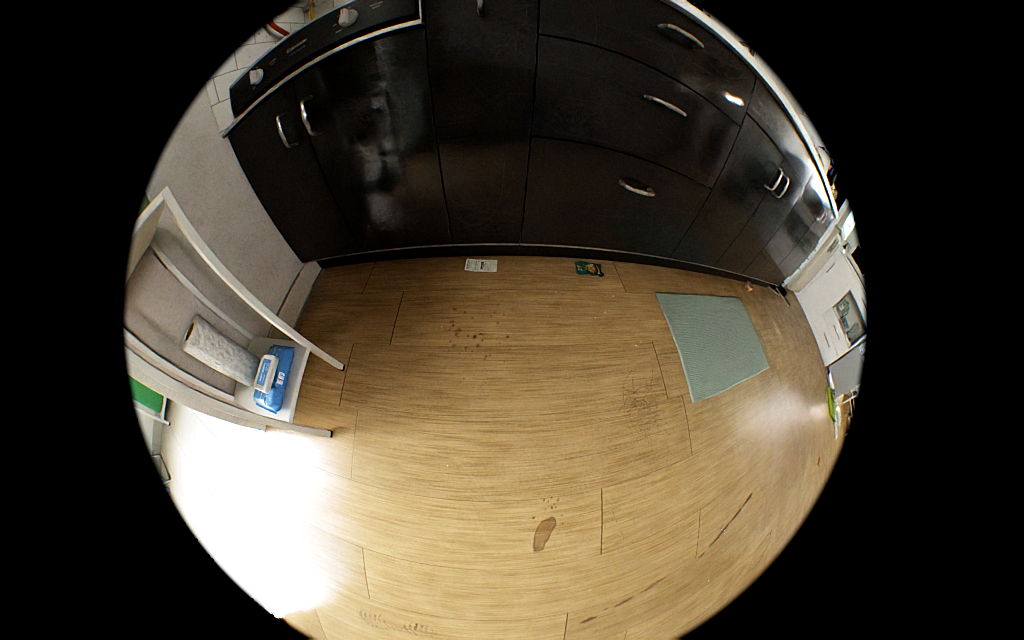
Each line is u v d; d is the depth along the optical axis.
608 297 0.642
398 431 0.431
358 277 0.691
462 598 0.197
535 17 0.117
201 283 0.192
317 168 0.339
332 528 0.262
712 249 0.538
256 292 0.402
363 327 0.580
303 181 0.354
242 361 0.267
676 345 0.541
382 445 0.409
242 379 0.264
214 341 0.190
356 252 0.603
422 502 0.343
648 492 0.328
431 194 0.464
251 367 0.293
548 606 0.175
